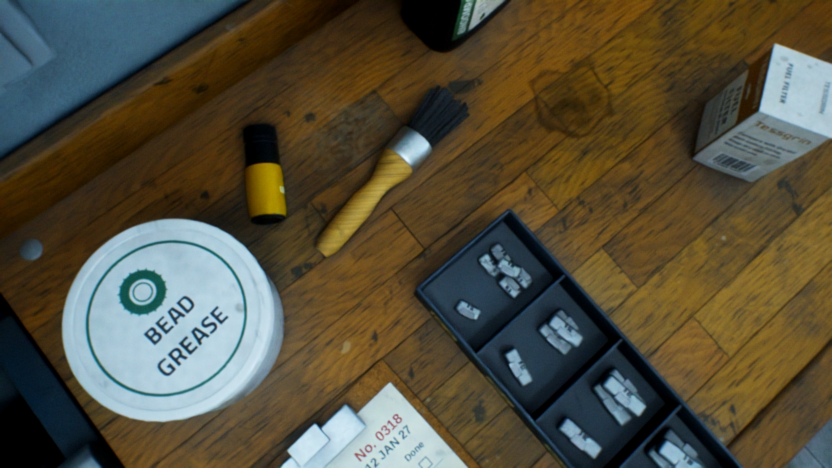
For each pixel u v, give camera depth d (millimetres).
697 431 500
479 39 578
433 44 559
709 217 557
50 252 502
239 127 539
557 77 576
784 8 615
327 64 560
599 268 538
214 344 415
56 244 504
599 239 544
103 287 417
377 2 578
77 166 486
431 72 567
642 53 590
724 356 530
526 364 511
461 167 548
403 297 518
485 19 567
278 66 555
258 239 519
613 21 595
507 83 570
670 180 562
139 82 467
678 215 555
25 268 498
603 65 583
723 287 544
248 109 544
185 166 527
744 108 493
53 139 452
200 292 422
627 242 545
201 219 518
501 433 500
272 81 551
